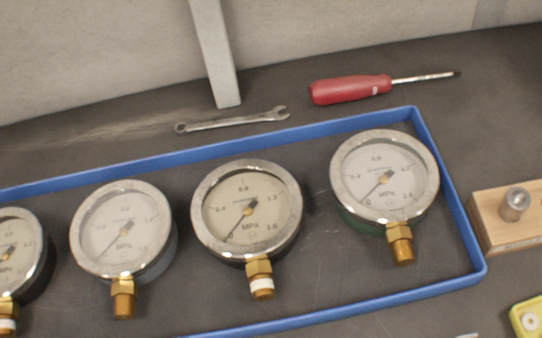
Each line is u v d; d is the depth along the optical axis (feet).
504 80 1.841
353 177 1.514
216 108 1.921
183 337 1.291
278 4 1.809
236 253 1.346
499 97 1.790
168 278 1.475
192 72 2.022
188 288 1.448
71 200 1.697
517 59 1.904
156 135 1.875
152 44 1.862
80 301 1.456
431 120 1.761
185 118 1.909
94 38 1.782
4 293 1.342
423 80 1.886
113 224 1.514
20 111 2.009
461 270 1.372
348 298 1.371
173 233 1.491
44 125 1.996
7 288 1.352
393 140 1.550
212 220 1.482
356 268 1.423
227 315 1.383
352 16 1.910
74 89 1.972
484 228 1.391
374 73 1.937
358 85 1.782
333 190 1.436
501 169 1.597
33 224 1.483
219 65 1.723
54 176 1.817
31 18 1.643
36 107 2.010
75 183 1.722
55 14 1.654
